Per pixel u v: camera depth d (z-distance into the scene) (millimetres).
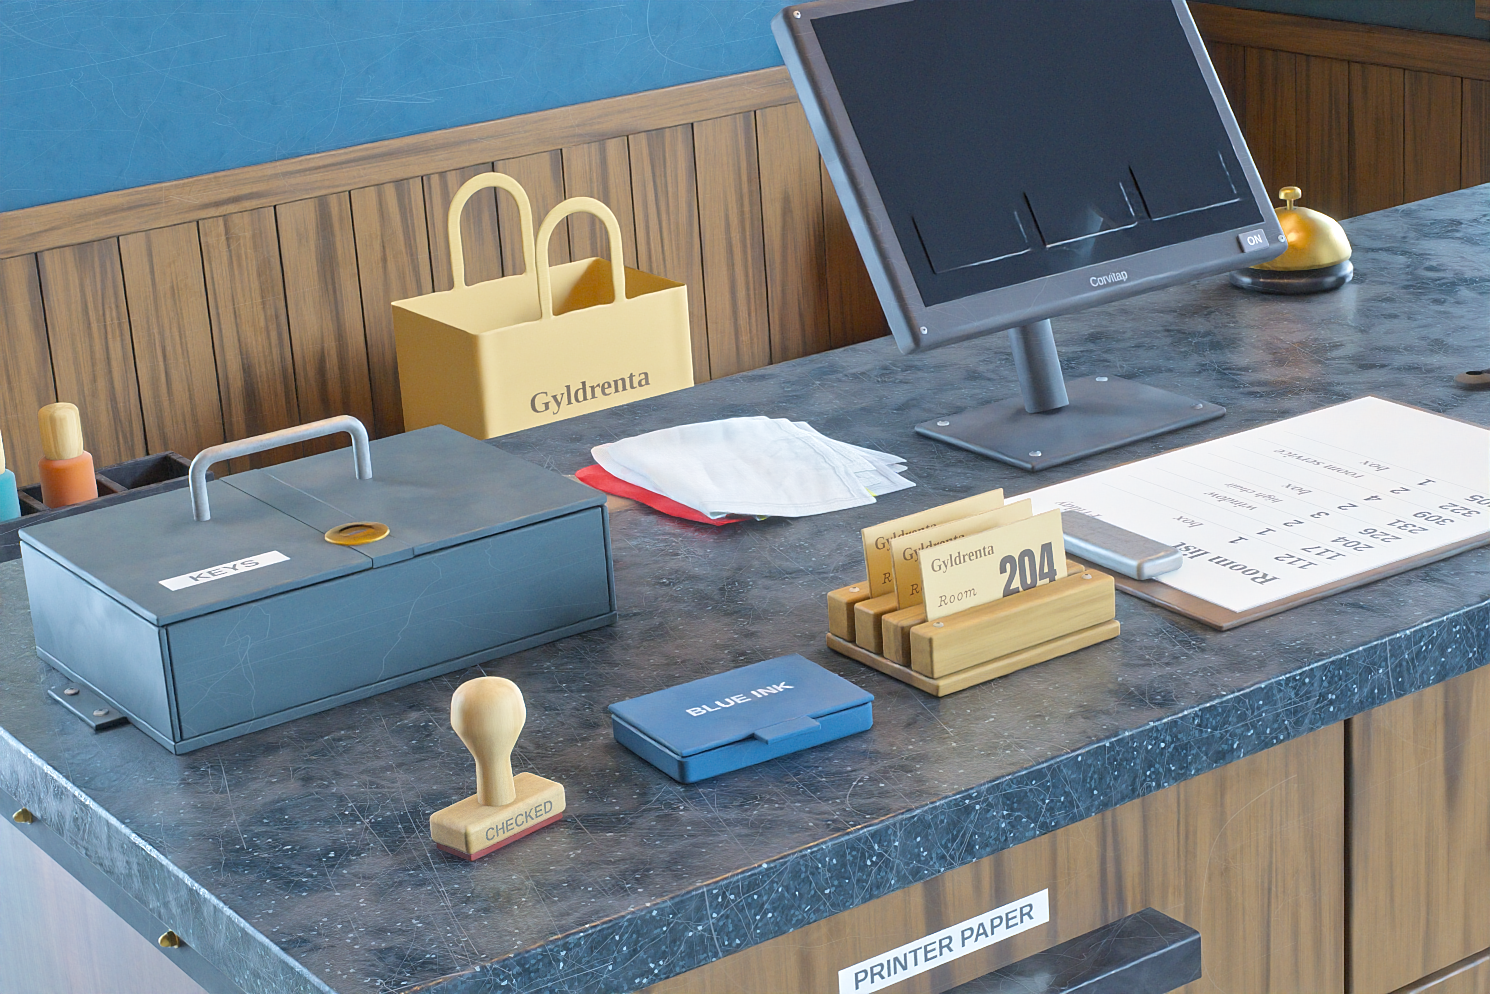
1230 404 1721
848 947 1234
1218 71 3896
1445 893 1460
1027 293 1613
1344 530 1485
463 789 1260
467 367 3147
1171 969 1304
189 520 1423
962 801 1225
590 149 3515
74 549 1392
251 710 1333
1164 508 1536
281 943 1131
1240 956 1381
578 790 1251
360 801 1255
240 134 3249
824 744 1280
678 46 3557
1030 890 1289
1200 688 1313
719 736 1254
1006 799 1240
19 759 1346
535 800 1208
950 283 1589
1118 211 1659
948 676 1325
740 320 3702
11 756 1355
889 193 1590
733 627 1425
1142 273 1656
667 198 3595
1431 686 1417
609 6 3488
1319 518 1505
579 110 3488
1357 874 1417
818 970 1227
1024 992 1267
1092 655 1359
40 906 1456
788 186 3698
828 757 1267
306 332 3350
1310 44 3737
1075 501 1556
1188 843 1342
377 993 1086
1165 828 1331
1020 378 1712
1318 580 1419
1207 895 1357
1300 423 1660
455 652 1390
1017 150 1641
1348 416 1667
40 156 3121
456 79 3391
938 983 1270
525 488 1437
